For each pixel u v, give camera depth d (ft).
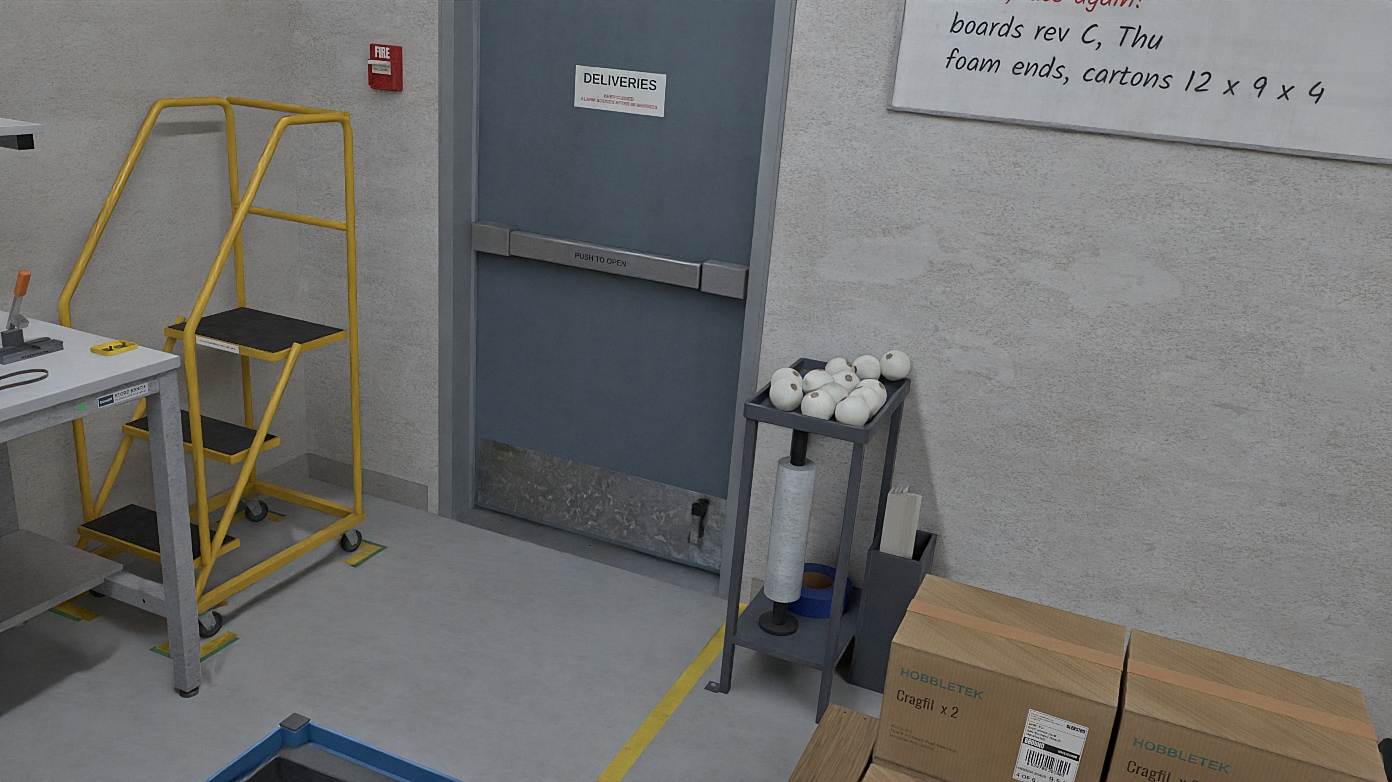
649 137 10.380
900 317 9.487
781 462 8.999
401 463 12.327
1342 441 8.338
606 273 10.983
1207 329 8.508
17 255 9.054
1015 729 6.319
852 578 10.389
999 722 6.351
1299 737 5.891
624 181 10.616
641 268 10.560
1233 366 8.505
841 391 8.609
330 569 10.962
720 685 9.466
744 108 9.919
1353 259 7.975
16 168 8.895
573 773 8.333
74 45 9.146
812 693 9.587
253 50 10.919
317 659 9.478
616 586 11.097
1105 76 8.270
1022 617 6.889
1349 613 8.660
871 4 8.860
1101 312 8.795
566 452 11.800
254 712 8.722
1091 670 6.365
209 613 9.564
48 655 9.223
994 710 6.343
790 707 9.364
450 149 10.865
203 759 8.151
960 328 9.299
